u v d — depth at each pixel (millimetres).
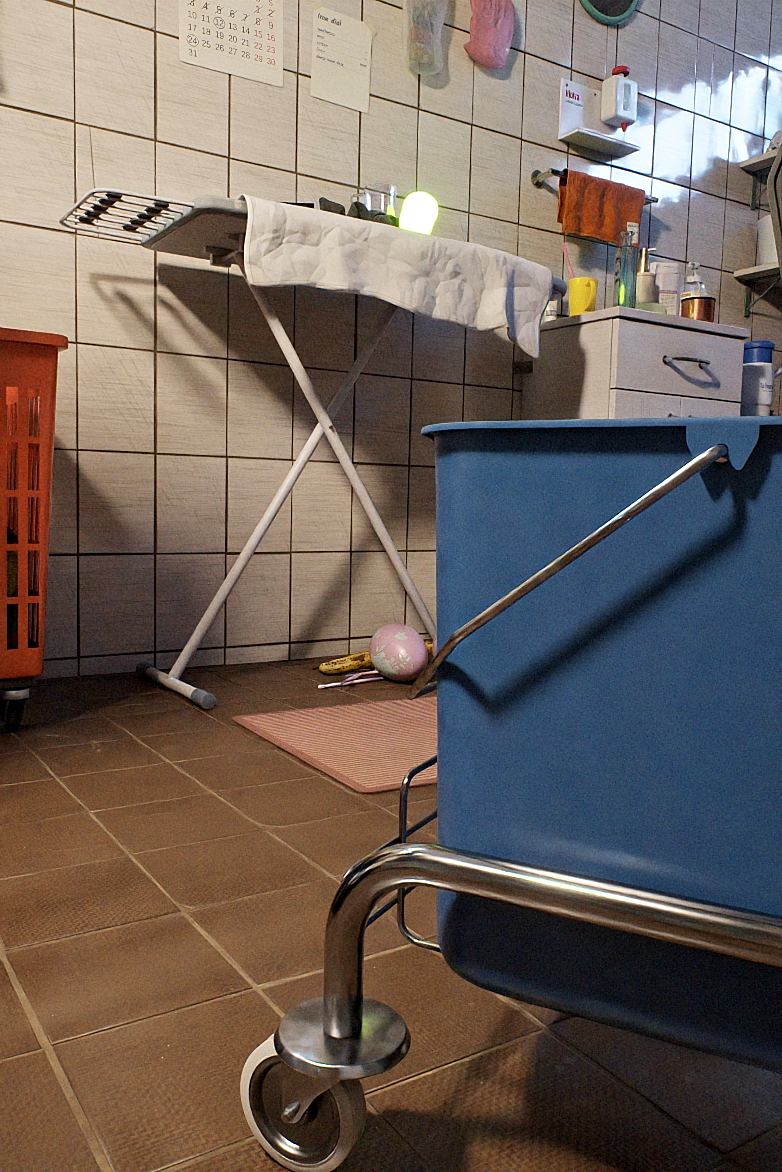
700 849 435
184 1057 631
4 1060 626
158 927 819
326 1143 515
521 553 461
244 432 2047
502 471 461
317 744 1416
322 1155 513
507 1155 545
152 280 1911
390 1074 617
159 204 1601
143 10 1856
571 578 451
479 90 2297
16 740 1419
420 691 583
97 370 1868
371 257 1725
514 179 2377
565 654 456
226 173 1974
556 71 2419
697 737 431
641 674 440
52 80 1778
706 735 429
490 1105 589
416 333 2261
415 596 2047
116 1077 608
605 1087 610
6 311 1769
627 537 436
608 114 2471
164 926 821
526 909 453
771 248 2788
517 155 2376
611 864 455
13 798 1151
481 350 2369
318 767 1298
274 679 1934
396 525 2279
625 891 431
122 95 1849
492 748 478
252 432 2056
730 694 422
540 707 464
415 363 2267
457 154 2279
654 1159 545
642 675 439
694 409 2325
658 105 2621
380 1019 522
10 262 1766
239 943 793
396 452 2260
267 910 857
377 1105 586
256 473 2069
